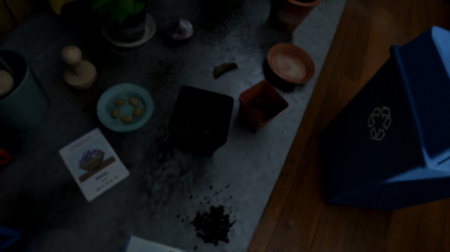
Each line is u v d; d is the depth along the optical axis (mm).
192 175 446
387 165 906
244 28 638
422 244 1312
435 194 1010
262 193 451
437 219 1399
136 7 490
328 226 1285
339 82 1768
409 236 1323
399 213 1380
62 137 437
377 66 1926
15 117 382
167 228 399
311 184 1380
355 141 1152
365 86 1133
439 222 1391
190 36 580
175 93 517
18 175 394
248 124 494
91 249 366
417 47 848
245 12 668
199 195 432
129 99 480
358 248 1253
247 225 421
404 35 2210
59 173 408
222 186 446
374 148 1003
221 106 450
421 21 2404
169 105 502
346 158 1204
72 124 451
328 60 1852
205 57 573
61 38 536
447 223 1396
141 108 480
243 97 475
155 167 442
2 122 382
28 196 382
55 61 506
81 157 424
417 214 1394
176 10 630
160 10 622
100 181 412
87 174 413
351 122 1212
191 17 627
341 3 772
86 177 411
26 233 357
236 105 527
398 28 2244
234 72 566
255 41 623
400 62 904
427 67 793
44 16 474
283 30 648
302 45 645
